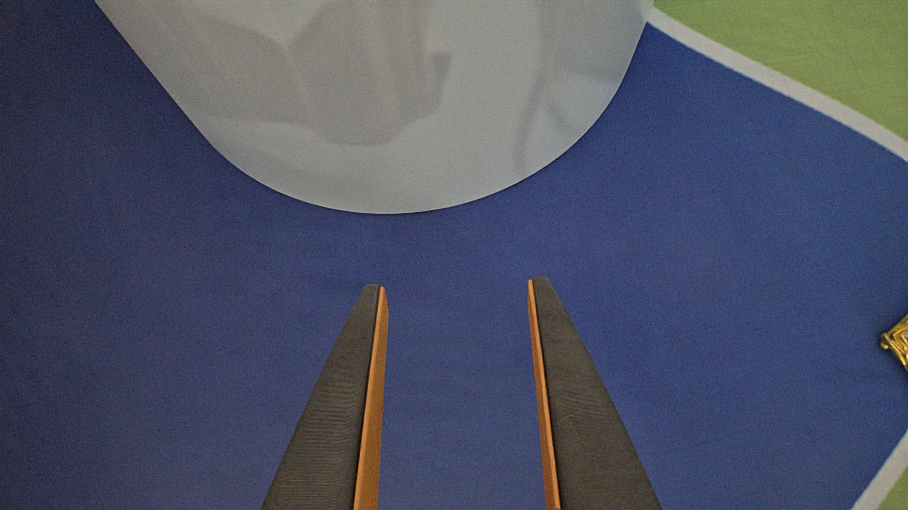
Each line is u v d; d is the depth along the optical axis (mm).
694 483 334
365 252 373
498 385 351
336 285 368
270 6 205
